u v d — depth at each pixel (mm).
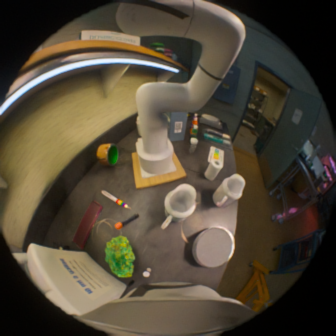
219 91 1244
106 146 341
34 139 114
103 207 282
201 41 51
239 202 1162
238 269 537
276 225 758
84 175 363
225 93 1215
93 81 231
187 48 726
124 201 303
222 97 1299
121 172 381
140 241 225
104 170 386
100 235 220
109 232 231
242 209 1085
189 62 1033
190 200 246
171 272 166
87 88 228
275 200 1067
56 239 156
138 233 240
